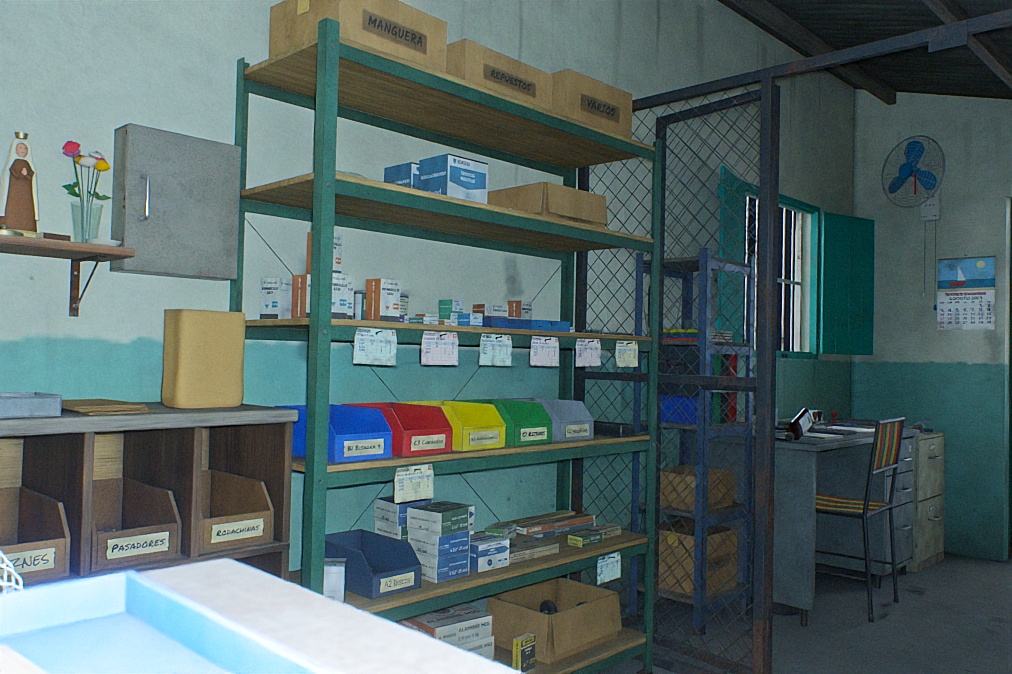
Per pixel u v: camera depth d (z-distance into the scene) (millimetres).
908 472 4172
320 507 1867
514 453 2338
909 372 4936
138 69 1991
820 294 4843
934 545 4465
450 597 2157
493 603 2701
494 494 2873
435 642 279
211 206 2029
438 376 2686
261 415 1788
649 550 2816
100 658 247
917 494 4272
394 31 2096
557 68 3121
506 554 2390
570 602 2935
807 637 3228
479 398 2821
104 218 1934
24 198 1722
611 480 3364
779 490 3451
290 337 2280
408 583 2115
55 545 1528
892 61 4411
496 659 2569
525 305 2823
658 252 2857
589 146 2801
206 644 248
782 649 3087
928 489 4393
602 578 2613
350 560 2098
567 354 3135
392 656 265
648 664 2811
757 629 2624
